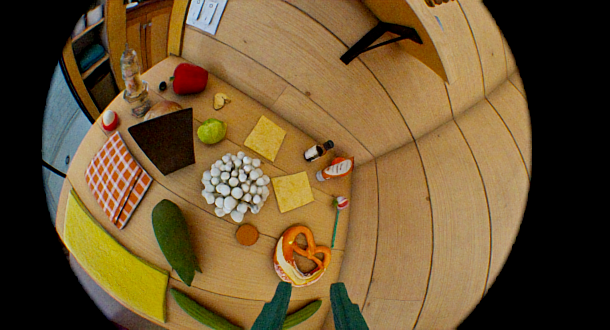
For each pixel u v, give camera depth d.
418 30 0.067
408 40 0.113
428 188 0.239
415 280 0.129
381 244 0.275
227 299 0.156
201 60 0.317
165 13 0.485
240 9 0.194
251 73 0.333
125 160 0.143
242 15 0.206
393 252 0.231
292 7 0.182
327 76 0.293
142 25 0.368
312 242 0.298
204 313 0.101
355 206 0.434
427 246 0.161
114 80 0.420
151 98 0.223
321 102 0.356
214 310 0.127
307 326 0.177
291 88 0.346
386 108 0.302
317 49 0.247
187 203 0.210
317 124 0.422
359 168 0.511
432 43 0.060
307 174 0.398
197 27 0.224
